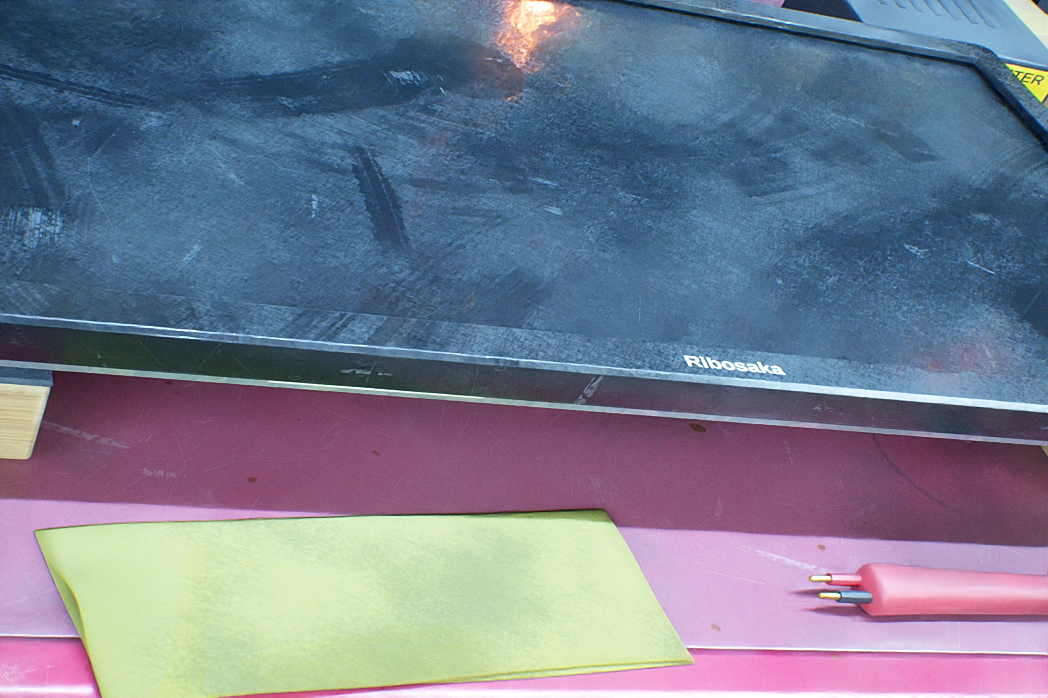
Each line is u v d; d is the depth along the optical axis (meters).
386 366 0.539
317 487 0.594
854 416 0.611
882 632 0.627
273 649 0.523
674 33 0.824
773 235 0.690
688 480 0.665
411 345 0.540
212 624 0.524
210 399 0.614
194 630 0.520
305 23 0.711
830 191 0.739
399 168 0.639
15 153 0.568
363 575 0.563
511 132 0.690
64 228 0.543
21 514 0.540
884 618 0.634
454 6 0.770
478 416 0.655
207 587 0.536
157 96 0.626
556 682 0.555
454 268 0.596
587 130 0.713
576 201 0.662
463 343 0.550
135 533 0.546
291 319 0.531
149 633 0.512
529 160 0.676
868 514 0.684
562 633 0.569
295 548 0.563
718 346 0.610
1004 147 0.840
